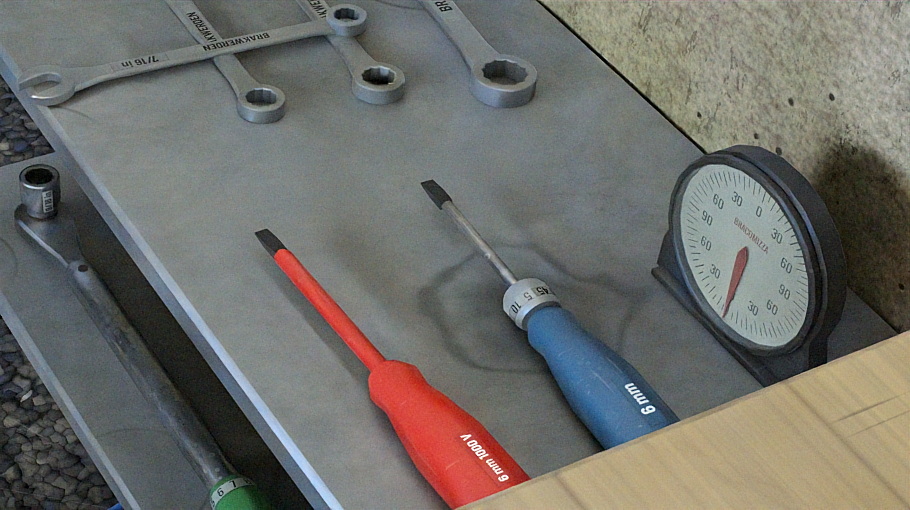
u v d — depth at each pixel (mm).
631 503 413
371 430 734
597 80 926
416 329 780
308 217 826
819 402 443
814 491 422
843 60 785
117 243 1113
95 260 1099
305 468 718
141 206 820
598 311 800
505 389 759
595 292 808
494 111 898
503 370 767
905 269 796
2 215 1121
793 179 730
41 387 1564
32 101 861
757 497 419
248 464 993
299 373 754
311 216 827
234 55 903
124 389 1024
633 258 828
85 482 1492
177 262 795
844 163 808
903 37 748
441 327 782
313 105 887
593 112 906
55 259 1076
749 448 430
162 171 839
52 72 874
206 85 890
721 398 768
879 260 809
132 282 1089
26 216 1095
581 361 742
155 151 849
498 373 765
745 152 746
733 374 779
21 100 890
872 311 818
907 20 743
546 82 920
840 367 453
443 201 820
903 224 787
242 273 794
